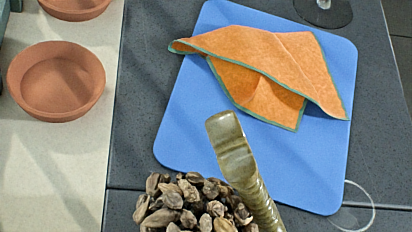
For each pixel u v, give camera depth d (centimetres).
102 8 66.4
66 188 55.0
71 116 57.5
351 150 64.0
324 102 66.5
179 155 59.0
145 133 60.1
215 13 71.4
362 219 59.3
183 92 63.6
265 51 66.4
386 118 67.6
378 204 60.7
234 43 66.3
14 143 56.6
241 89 64.8
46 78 60.9
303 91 64.1
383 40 75.0
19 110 58.8
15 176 54.7
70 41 65.0
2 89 59.2
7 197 53.4
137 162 58.0
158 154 58.6
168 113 61.6
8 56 62.3
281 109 64.4
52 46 61.8
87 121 59.6
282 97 64.7
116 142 58.8
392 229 59.3
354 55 71.9
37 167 55.6
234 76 65.1
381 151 64.7
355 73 70.2
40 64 61.7
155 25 68.8
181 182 46.0
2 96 59.3
